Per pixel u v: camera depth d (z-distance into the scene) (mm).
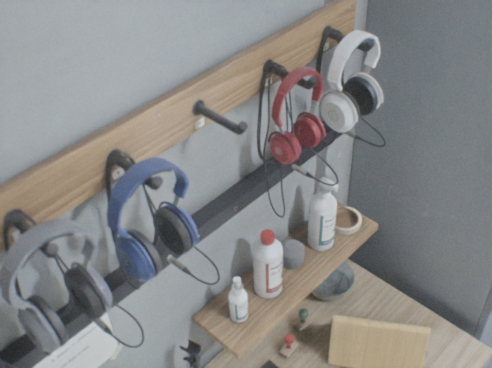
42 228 852
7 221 885
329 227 1551
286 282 1529
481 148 1407
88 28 881
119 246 1010
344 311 1739
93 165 976
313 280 1531
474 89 1341
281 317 1461
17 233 920
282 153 1220
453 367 1594
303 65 1299
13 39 800
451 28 1305
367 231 1654
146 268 998
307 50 1285
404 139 1561
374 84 1351
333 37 1290
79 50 886
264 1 1147
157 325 1369
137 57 976
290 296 1495
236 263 1512
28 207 914
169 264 1221
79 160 949
